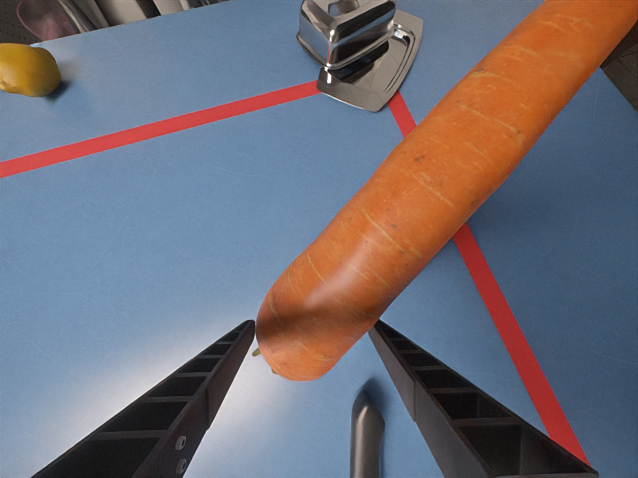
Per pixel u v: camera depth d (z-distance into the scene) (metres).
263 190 0.247
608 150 0.262
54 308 0.215
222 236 0.234
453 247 0.232
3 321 0.212
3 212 0.240
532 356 0.206
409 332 0.211
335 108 0.275
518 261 0.228
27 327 0.211
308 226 0.237
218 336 0.209
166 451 0.050
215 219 0.238
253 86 0.284
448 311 0.216
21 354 0.205
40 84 0.256
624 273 0.226
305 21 0.263
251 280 0.222
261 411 0.194
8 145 0.261
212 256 0.228
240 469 0.184
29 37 0.646
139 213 0.240
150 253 0.229
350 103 0.265
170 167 0.254
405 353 0.088
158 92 0.281
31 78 0.248
